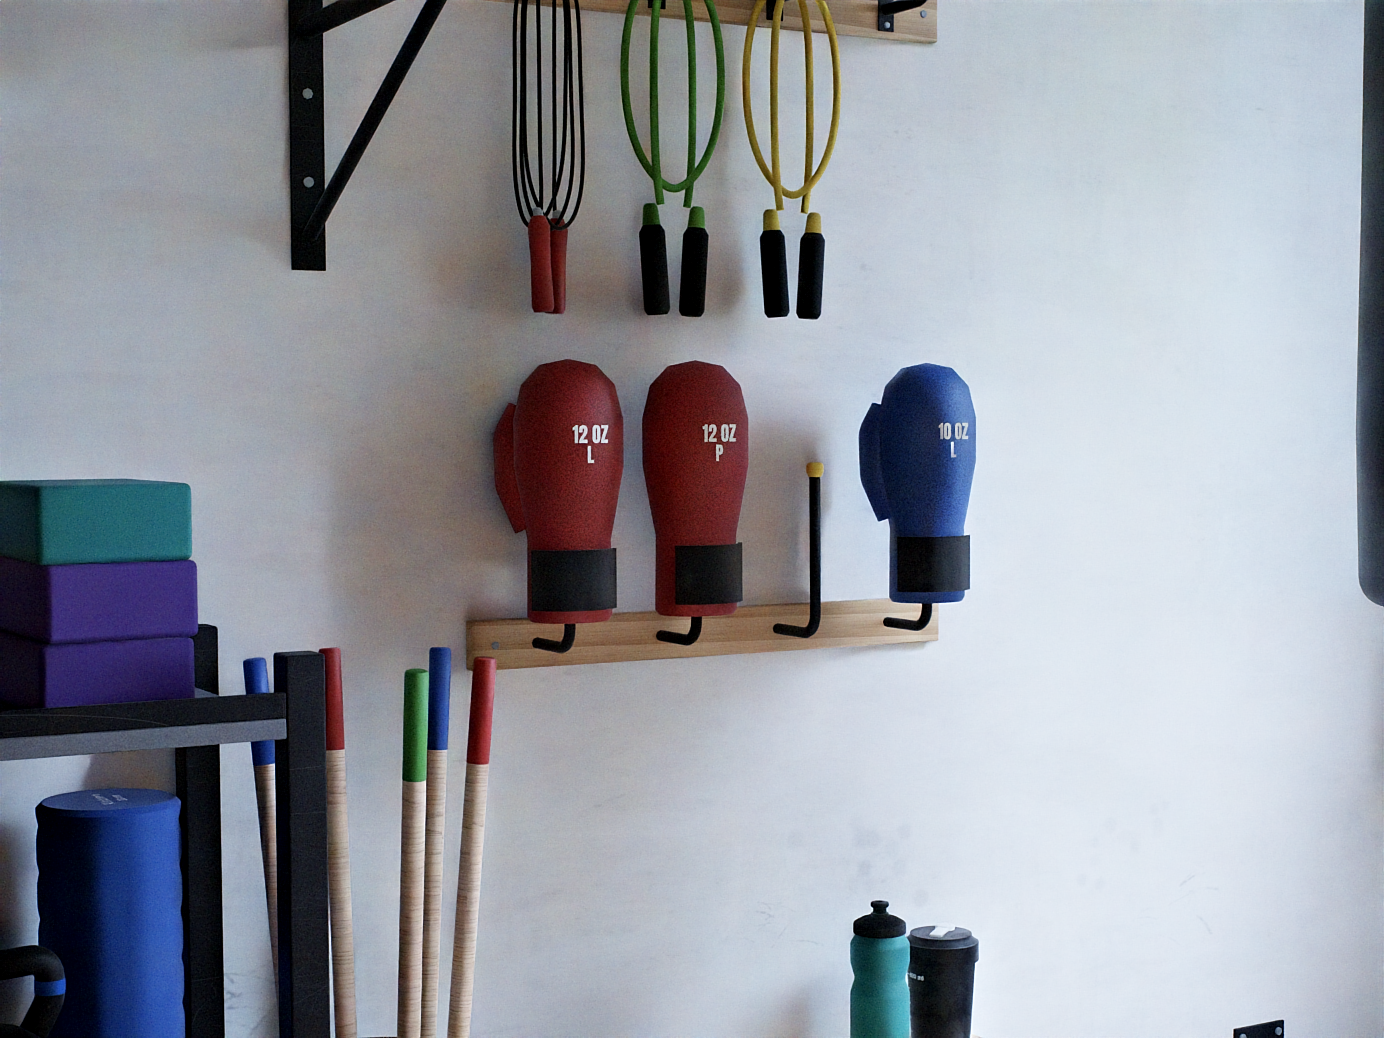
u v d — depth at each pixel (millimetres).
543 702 2683
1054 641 3072
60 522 2065
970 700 3004
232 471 2479
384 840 2588
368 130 2331
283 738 2104
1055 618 3072
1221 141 3189
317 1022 2132
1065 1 3038
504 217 2632
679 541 2611
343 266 2535
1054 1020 3099
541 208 2573
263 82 2479
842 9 2837
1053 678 3074
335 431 2538
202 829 2416
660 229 2646
